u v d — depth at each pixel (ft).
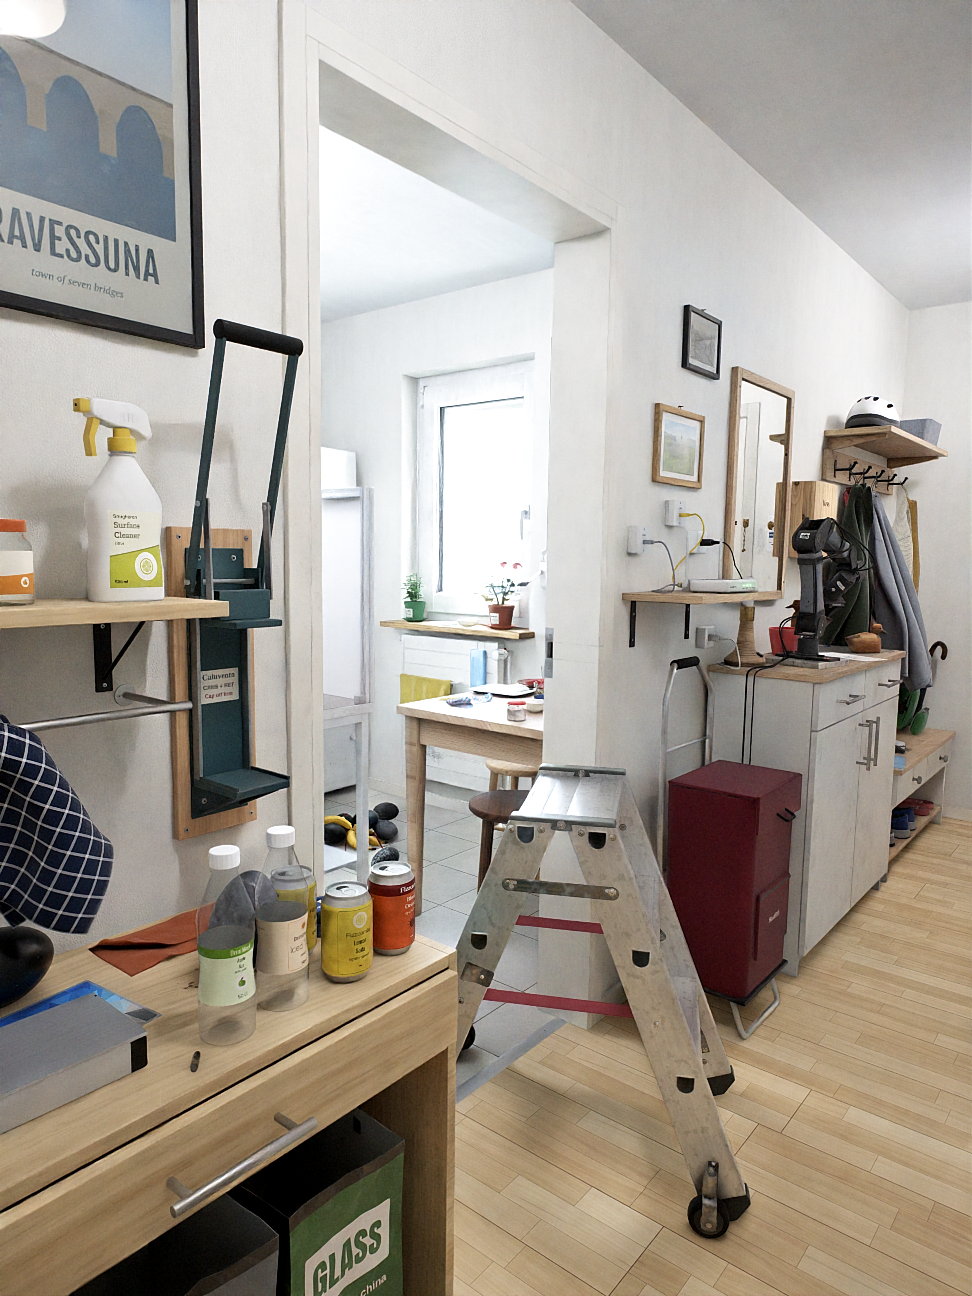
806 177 8.984
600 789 6.189
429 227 10.515
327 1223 3.570
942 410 13.547
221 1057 3.041
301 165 4.454
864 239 10.700
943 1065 7.081
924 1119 6.394
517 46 5.773
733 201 8.501
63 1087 2.757
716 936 7.359
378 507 14.479
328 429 15.118
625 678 7.620
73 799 3.263
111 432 3.841
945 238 10.628
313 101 4.479
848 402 11.764
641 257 7.237
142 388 3.936
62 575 3.726
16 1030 2.959
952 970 8.725
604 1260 5.072
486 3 5.503
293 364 4.032
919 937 9.477
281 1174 4.181
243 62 4.197
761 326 9.281
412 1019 3.603
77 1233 2.519
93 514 3.435
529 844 5.349
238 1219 3.519
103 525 3.441
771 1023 7.682
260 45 4.262
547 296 12.014
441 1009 3.747
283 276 4.450
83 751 3.863
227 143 4.166
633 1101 6.555
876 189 9.250
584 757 7.316
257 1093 2.996
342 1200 3.640
